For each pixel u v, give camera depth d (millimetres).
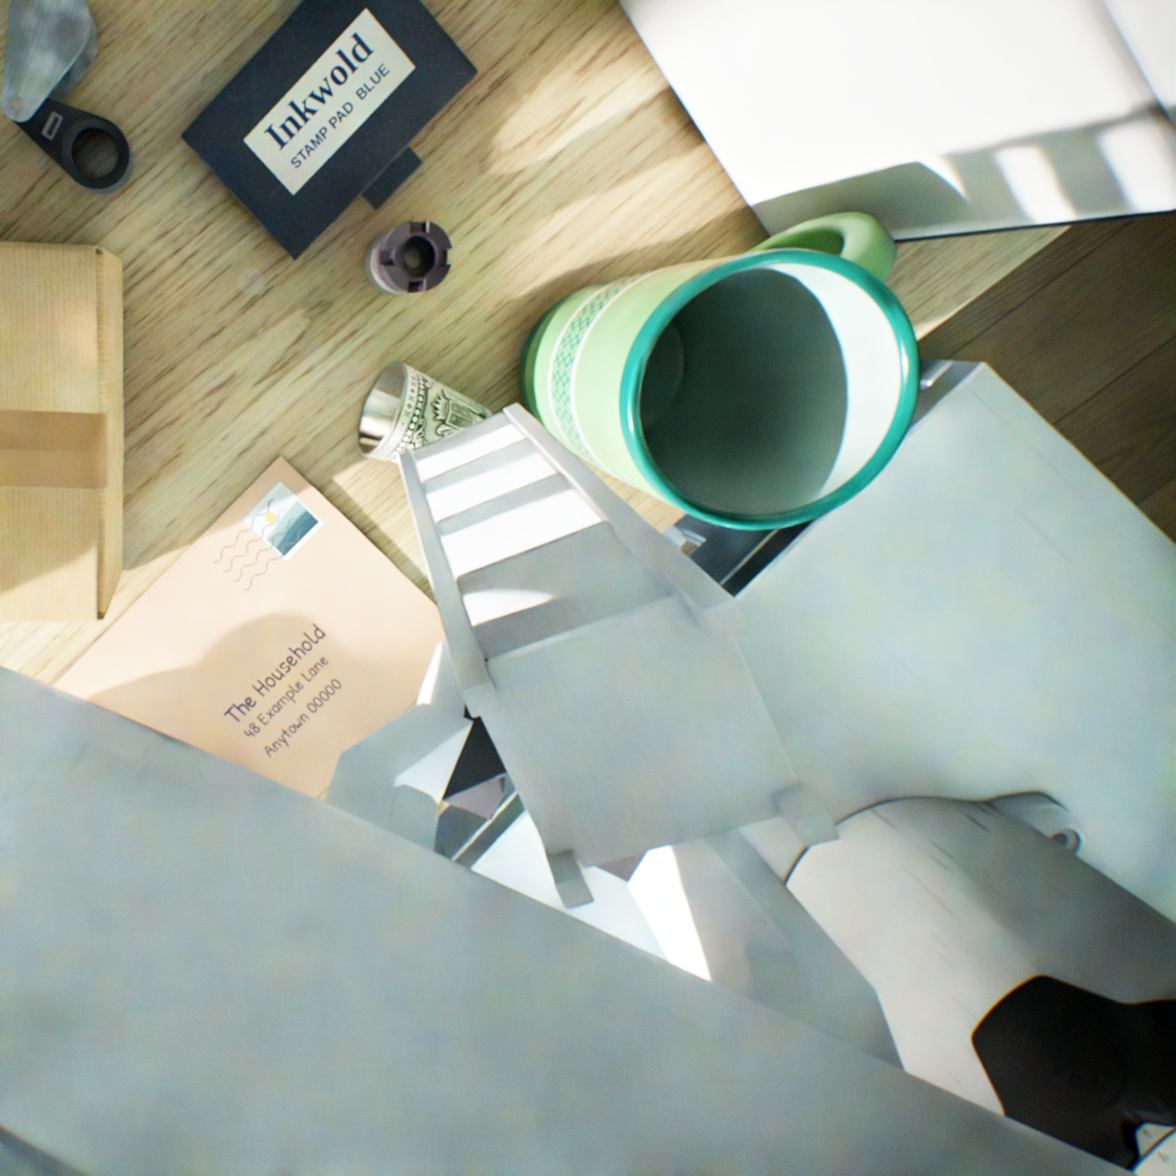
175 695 379
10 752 89
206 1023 70
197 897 79
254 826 86
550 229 352
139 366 355
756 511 267
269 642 377
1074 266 1179
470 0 335
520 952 80
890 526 405
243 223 346
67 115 320
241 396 359
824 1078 76
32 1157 63
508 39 338
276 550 369
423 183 346
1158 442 1227
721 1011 80
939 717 423
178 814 86
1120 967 345
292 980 74
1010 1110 331
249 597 372
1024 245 362
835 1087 76
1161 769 432
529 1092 70
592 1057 74
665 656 102
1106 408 1216
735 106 313
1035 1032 333
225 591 371
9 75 314
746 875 104
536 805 109
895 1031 382
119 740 93
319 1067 69
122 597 372
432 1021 74
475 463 181
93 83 335
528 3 336
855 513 403
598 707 105
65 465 304
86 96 335
